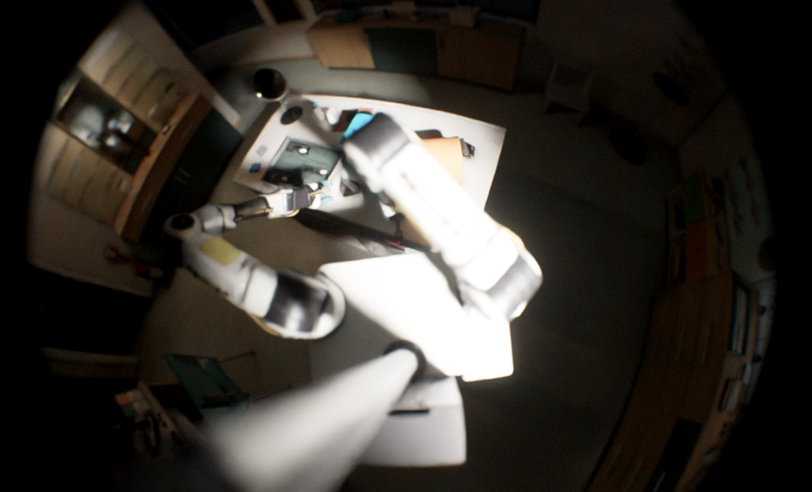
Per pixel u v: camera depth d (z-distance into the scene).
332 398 0.138
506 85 1.896
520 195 1.758
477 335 0.474
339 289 0.529
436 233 0.337
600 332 1.403
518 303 0.349
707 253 0.898
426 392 0.361
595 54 1.377
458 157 0.781
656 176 1.585
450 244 0.336
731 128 0.731
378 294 0.528
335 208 0.972
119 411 1.380
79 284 2.306
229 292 0.392
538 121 1.908
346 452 0.113
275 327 0.387
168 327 1.990
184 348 1.890
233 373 1.746
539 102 1.964
